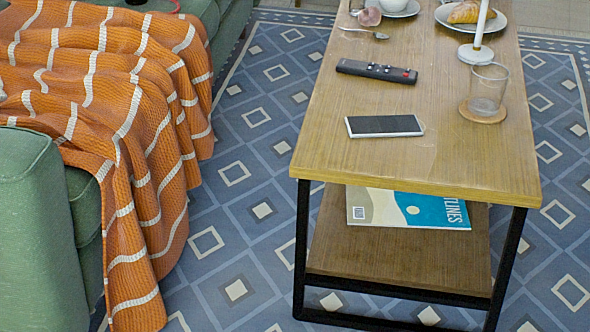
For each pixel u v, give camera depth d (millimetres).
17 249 1172
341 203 1807
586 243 1936
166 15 1922
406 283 1602
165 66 1728
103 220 1405
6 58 1691
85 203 1366
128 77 1618
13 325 1282
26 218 1143
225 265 1834
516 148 1491
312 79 2597
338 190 1848
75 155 1403
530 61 2757
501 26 1914
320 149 1467
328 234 1713
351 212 1769
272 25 2936
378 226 1741
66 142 1431
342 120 1556
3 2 1977
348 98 1629
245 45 2791
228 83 2556
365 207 1786
